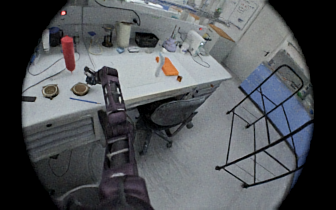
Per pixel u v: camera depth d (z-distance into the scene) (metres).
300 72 2.524
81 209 0.141
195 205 1.278
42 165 0.965
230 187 1.550
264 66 2.698
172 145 1.610
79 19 0.765
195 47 1.305
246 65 3.535
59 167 1.026
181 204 1.238
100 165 1.183
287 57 2.681
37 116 0.473
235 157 1.882
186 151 1.634
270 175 1.934
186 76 1.076
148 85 0.835
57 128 0.612
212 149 1.810
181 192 1.312
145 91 0.793
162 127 1.078
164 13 1.537
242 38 3.401
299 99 2.276
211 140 1.904
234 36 3.552
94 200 0.821
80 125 0.684
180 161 1.523
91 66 0.755
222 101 2.657
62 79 0.625
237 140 2.124
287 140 2.700
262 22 2.874
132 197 0.186
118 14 0.891
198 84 1.093
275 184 1.856
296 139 2.477
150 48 1.144
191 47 1.347
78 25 0.801
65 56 0.559
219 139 1.978
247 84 3.107
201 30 1.511
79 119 0.676
